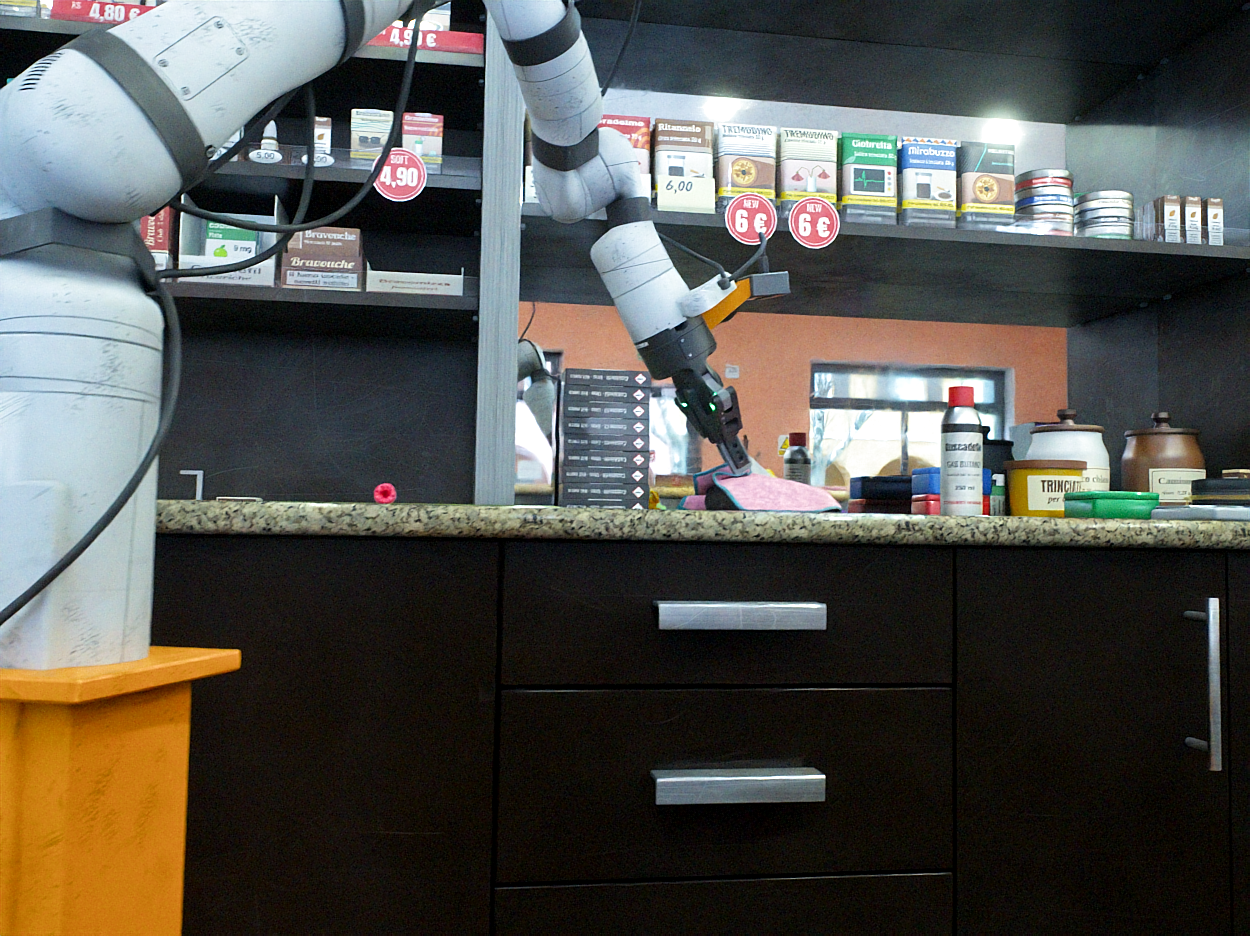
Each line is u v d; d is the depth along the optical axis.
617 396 1.620
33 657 0.552
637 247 1.075
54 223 0.586
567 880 1.018
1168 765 1.116
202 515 0.962
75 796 0.545
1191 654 1.127
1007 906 1.081
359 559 1.005
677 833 1.035
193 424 1.623
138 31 0.592
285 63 0.658
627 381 1.622
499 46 1.431
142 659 0.601
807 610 1.032
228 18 0.627
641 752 1.034
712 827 1.041
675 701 1.042
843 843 1.059
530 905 1.011
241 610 0.986
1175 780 1.116
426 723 1.006
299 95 1.582
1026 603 1.102
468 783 1.008
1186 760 1.120
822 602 1.070
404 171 1.450
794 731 1.058
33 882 0.540
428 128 1.472
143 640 0.604
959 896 1.074
